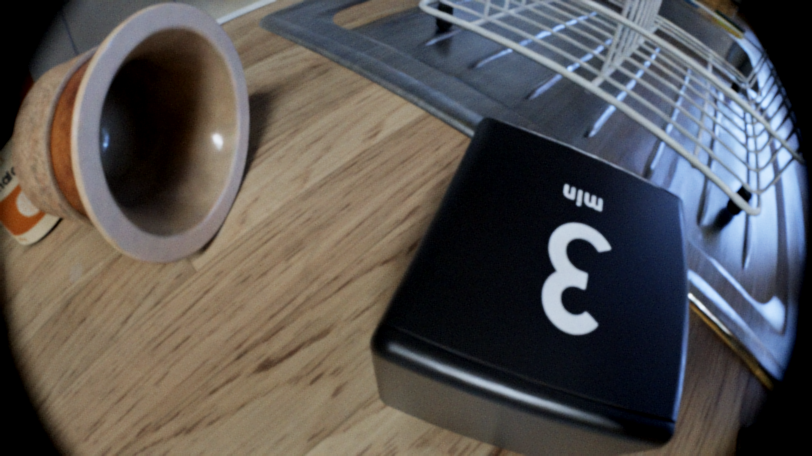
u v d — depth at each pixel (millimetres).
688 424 99
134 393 104
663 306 62
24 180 95
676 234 73
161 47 104
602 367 56
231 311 128
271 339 123
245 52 242
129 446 91
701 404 103
